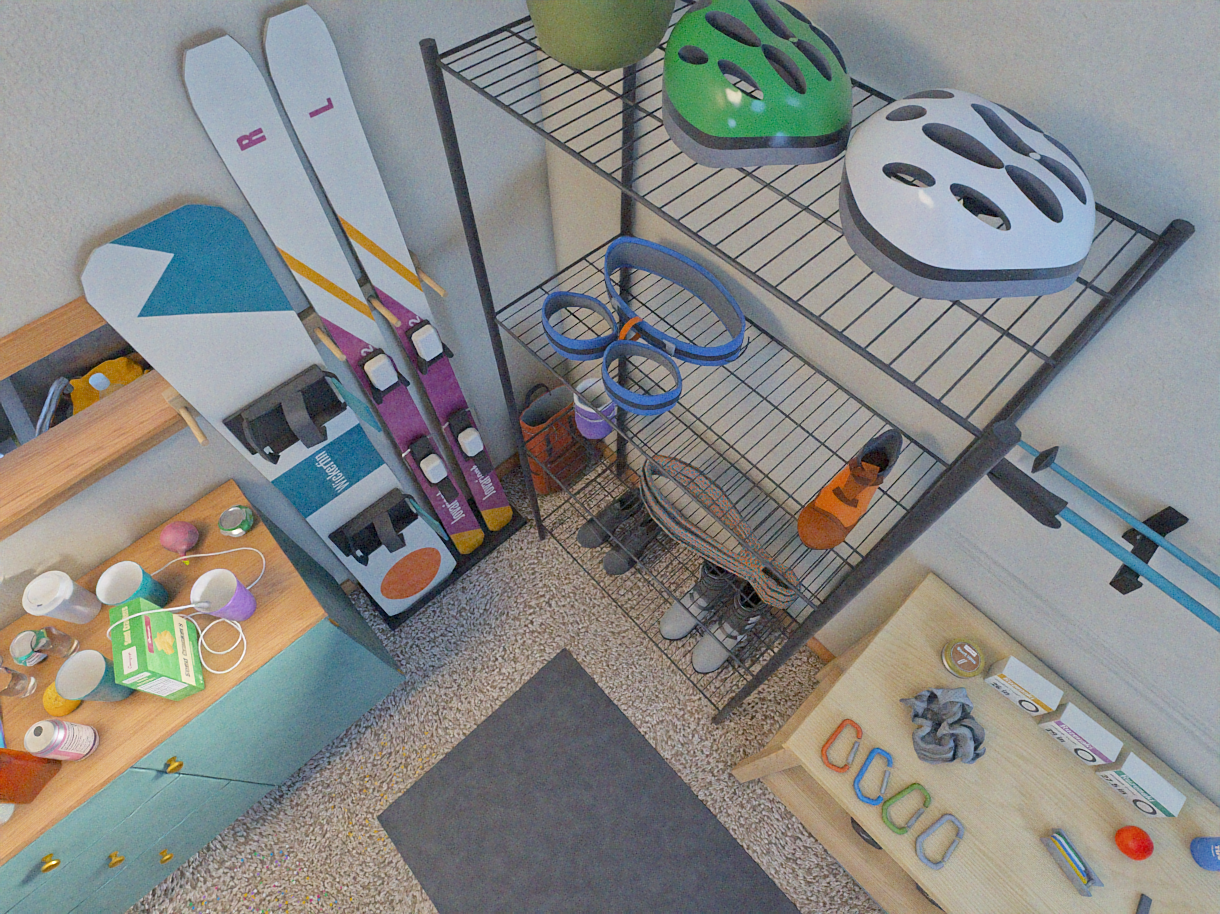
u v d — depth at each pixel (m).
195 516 1.485
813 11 0.864
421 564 2.162
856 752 1.225
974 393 1.046
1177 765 1.190
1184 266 0.716
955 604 1.374
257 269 1.220
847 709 1.265
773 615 2.219
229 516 1.437
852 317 1.148
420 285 1.493
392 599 2.154
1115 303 0.643
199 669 1.295
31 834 1.148
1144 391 0.834
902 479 1.308
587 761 1.978
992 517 1.180
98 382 1.322
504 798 1.925
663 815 1.902
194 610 1.369
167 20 0.893
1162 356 0.791
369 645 1.711
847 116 0.693
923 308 1.022
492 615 2.221
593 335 1.991
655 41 0.844
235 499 1.508
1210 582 0.867
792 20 0.690
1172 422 0.829
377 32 1.109
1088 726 1.176
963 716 1.248
